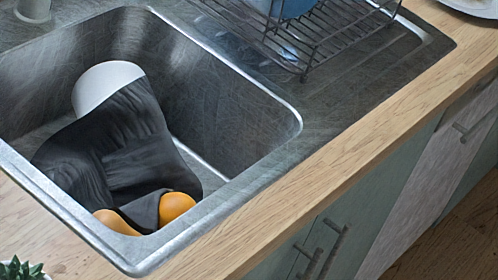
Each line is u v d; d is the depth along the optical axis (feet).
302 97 5.001
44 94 4.980
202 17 5.269
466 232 9.406
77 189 4.723
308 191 4.442
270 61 5.152
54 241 3.767
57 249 3.741
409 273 8.731
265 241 4.118
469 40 5.963
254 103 4.992
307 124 4.806
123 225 4.302
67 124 5.201
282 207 4.309
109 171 4.897
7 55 4.549
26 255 3.671
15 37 4.637
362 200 5.458
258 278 4.587
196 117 5.236
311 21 5.457
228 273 3.917
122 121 4.861
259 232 4.148
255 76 4.979
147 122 4.881
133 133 4.890
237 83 5.010
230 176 5.240
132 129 4.884
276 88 4.955
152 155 4.872
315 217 4.785
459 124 6.606
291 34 4.926
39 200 3.894
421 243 9.088
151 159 4.868
